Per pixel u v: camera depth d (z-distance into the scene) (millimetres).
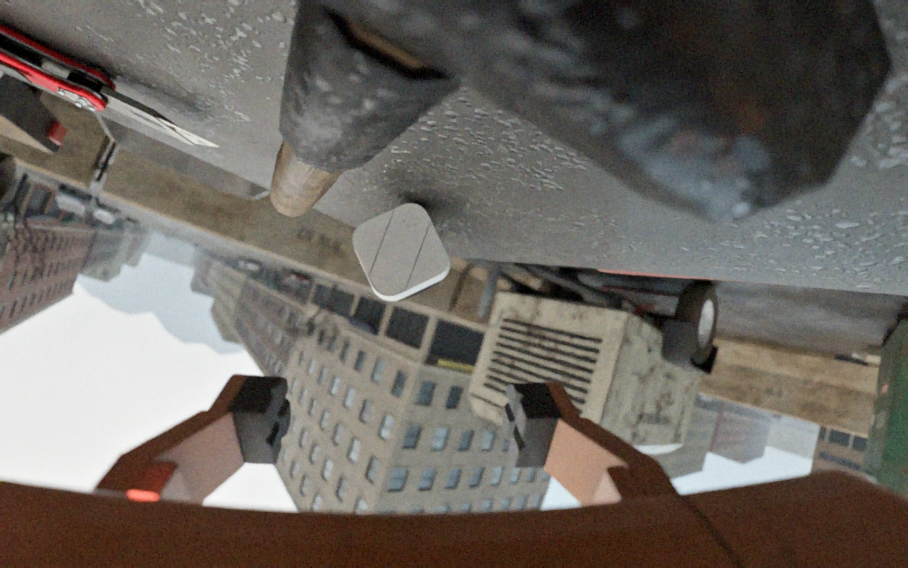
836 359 3709
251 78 140
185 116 203
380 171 206
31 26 136
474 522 53
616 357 2174
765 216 120
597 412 2148
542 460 94
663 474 70
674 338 2500
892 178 79
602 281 3810
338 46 51
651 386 2540
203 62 136
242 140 218
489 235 265
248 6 98
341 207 319
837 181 89
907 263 111
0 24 134
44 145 1351
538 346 2608
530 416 89
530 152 137
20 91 1009
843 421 3393
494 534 51
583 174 140
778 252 141
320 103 70
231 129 204
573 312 2499
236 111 177
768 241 136
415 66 54
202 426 76
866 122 68
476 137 139
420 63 53
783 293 2397
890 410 1738
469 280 3962
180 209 2354
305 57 62
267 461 89
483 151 148
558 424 89
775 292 2435
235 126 198
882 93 60
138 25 119
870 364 3238
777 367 3983
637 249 197
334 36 50
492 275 2204
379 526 51
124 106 174
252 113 174
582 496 85
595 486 81
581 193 156
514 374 2696
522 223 219
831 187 92
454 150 155
